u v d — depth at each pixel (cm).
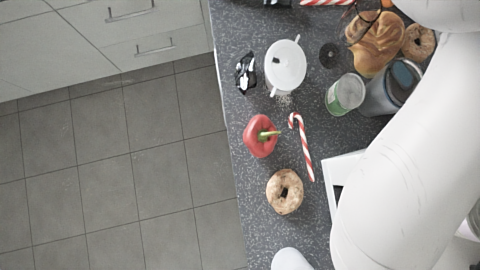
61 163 159.1
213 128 161.8
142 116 161.6
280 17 72.3
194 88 163.1
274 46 64.0
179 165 160.1
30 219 156.8
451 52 18.8
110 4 94.6
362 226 22.5
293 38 72.0
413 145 20.1
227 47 71.6
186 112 162.1
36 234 156.3
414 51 69.5
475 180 18.0
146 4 99.3
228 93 70.8
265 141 64.3
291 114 69.8
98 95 161.9
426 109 19.8
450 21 12.3
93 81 162.4
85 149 159.8
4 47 102.0
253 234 68.7
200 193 159.3
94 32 107.5
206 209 158.8
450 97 18.5
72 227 156.9
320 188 69.6
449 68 18.8
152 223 157.8
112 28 108.0
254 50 71.6
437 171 18.9
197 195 159.2
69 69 130.2
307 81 71.3
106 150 160.0
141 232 157.3
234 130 70.2
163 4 101.7
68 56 119.3
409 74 54.3
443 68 19.2
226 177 160.1
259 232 68.7
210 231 158.0
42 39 103.5
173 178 159.6
